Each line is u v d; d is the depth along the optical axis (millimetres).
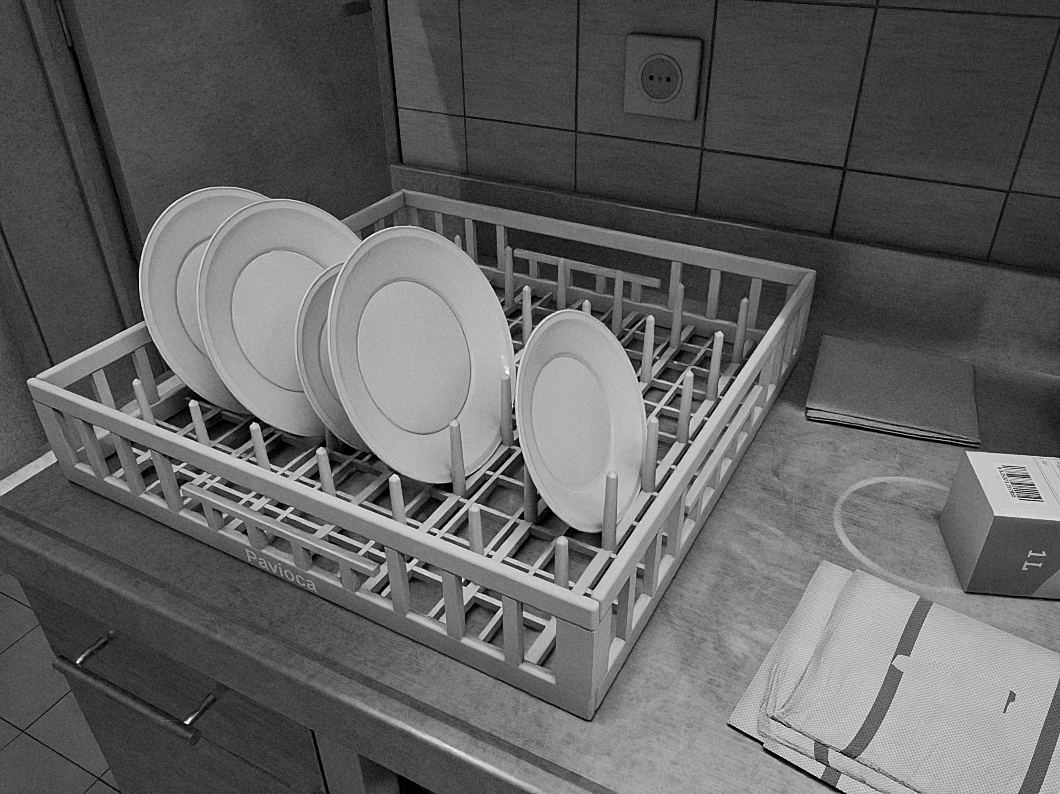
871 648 544
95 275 1853
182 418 796
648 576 562
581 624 473
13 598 1796
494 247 1088
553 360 637
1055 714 495
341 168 2381
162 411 784
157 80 1810
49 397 659
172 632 594
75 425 709
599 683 511
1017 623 578
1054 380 835
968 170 803
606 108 940
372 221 980
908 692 520
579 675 497
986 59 752
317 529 648
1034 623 578
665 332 925
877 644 545
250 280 715
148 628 611
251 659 557
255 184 2124
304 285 759
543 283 983
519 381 580
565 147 988
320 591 599
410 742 510
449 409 712
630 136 944
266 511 672
